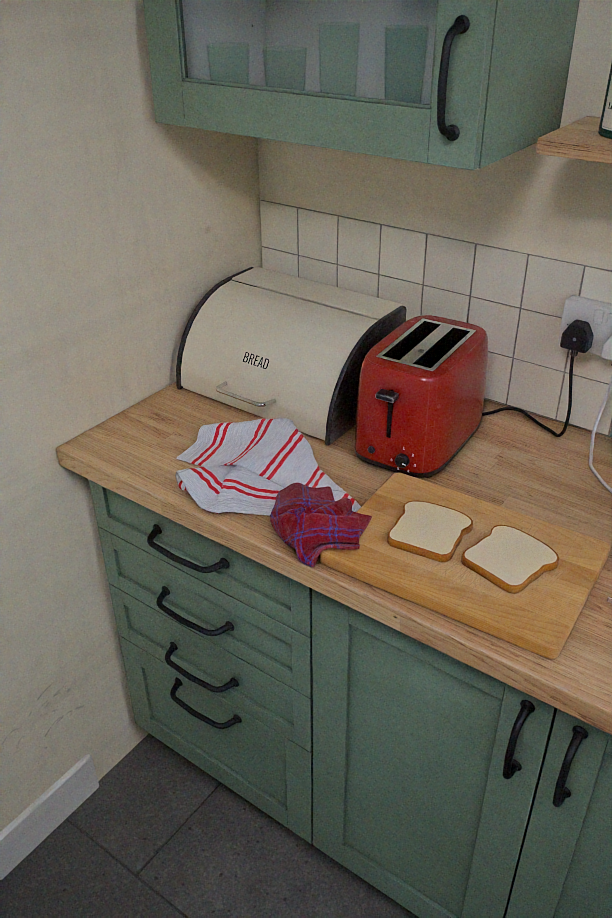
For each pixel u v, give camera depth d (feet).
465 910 4.615
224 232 5.405
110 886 5.546
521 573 3.625
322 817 5.118
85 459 4.646
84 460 4.640
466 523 3.935
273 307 5.074
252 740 5.261
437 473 4.503
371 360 4.309
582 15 3.902
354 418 4.901
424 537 3.846
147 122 4.568
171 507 4.308
